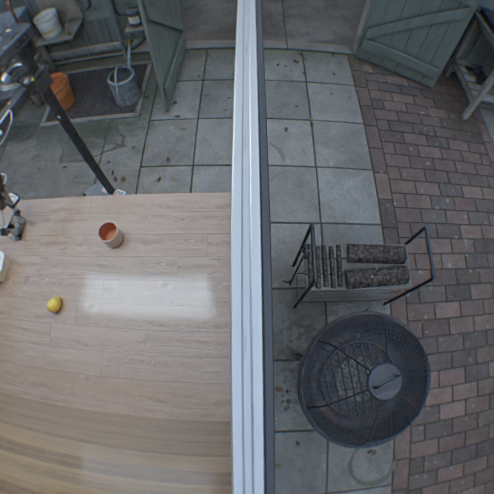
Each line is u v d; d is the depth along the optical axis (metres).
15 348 1.122
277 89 2.514
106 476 0.426
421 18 2.021
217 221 1.321
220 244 1.290
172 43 2.236
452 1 1.777
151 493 0.384
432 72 2.419
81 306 1.195
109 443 0.639
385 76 2.627
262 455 0.182
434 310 1.963
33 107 2.471
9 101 1.045
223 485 0.442
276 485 1.605
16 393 1.061
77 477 0.395
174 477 0.466
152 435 0.778
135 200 1.346
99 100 2.465
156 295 1.219
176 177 2.230
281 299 1.974
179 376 1.124
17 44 0.830
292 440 1.699
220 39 2.727
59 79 2.338
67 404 1.065
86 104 2.460
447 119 2.492
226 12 2.888
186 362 1.142
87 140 2.335
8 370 1.089
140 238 1.291
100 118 2.397
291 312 1.949
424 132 2.424
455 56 2.437
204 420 1.074
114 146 2.314
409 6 1.995
